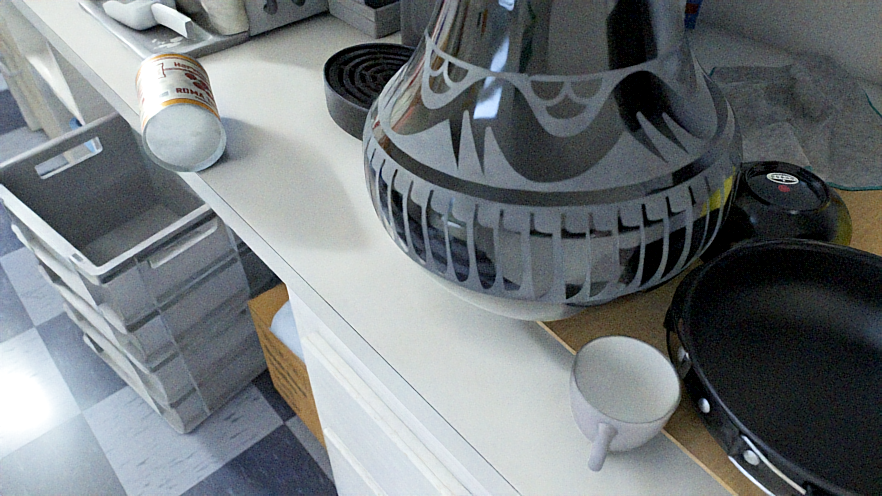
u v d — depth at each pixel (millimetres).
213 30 775
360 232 539
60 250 998
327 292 489
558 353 447
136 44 763
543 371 436
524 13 310
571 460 389
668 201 328
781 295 466
